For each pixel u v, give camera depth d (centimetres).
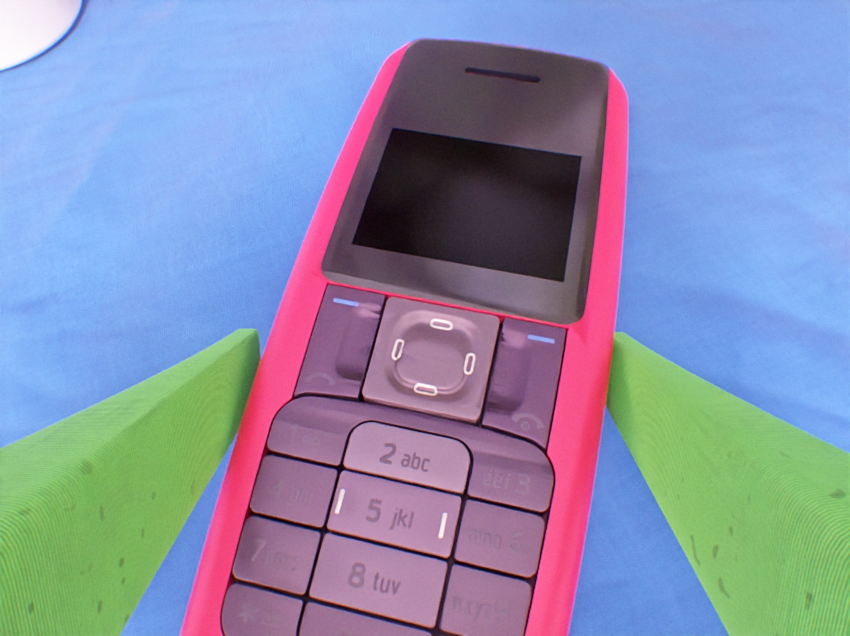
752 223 13.4
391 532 8.4
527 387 9.3
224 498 8.8
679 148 14.4
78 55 16.5
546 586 8.1
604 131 11.9
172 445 7.4
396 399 9.2
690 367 11.9
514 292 10.1
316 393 9.4
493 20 16.7
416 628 7.9
